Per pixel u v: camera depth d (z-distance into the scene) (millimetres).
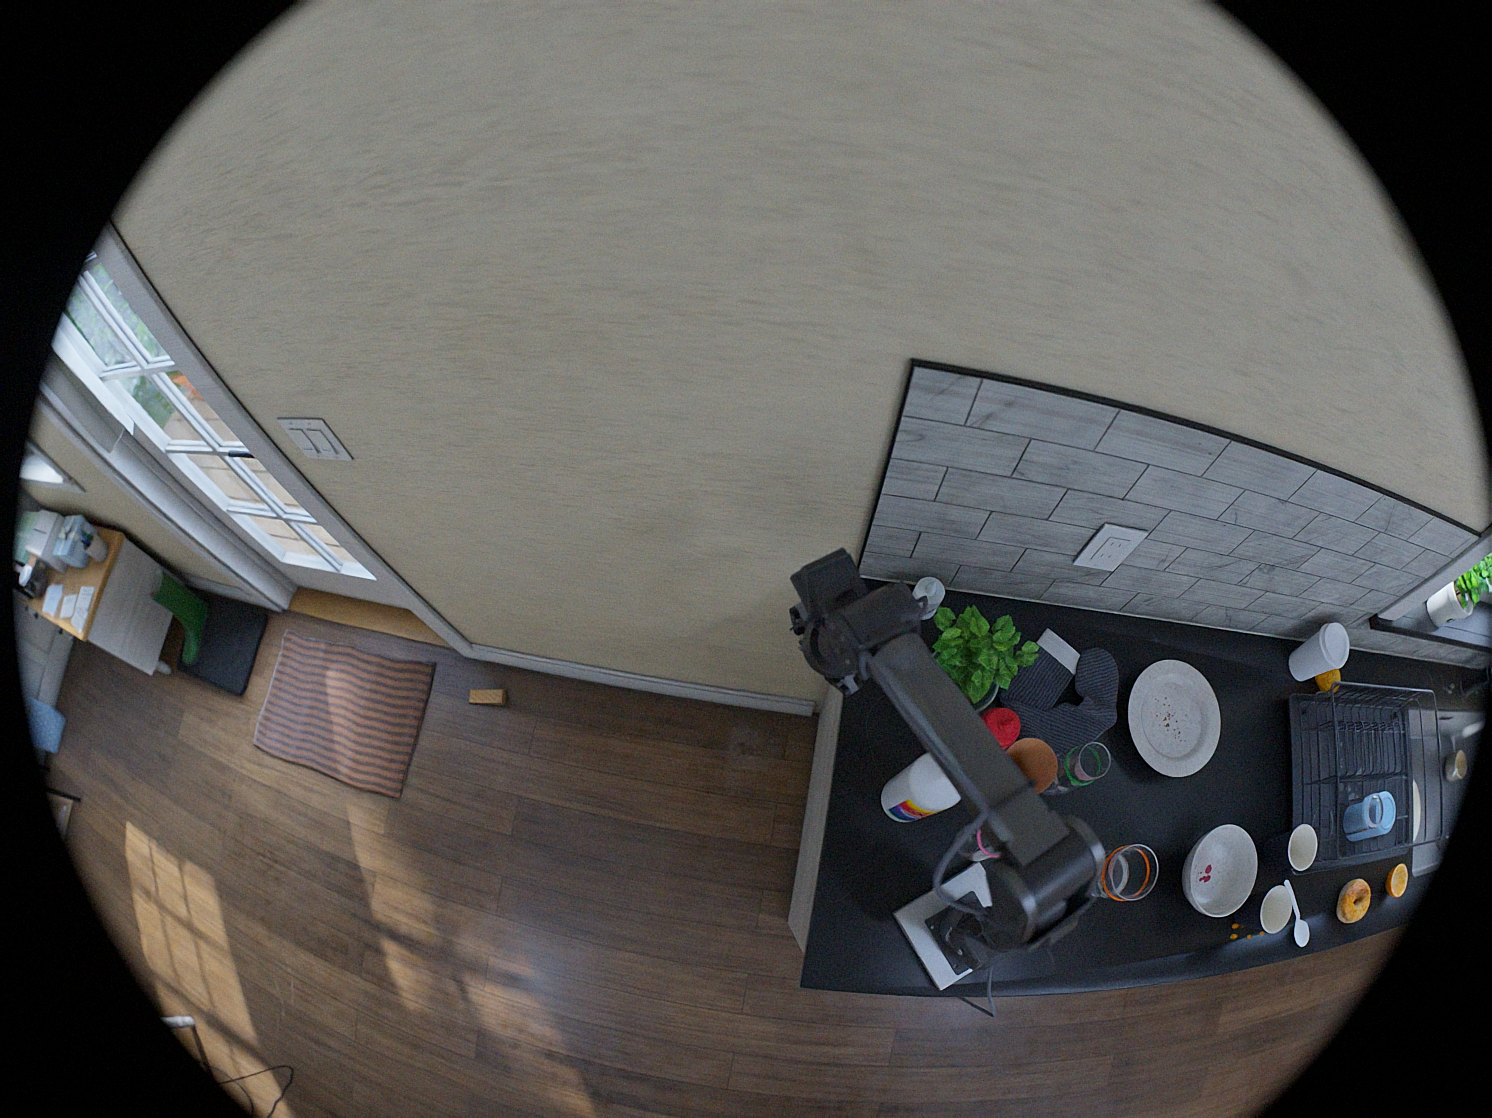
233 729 1800
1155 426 598
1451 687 883
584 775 1785
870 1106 1350
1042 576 935
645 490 913
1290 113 251
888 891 824
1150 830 837
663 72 365
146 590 1713
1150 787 867
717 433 770
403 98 373
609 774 1788
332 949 1500
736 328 610
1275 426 546
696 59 353
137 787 1658
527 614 1493
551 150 434
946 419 668
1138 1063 1325
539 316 622
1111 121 329
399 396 772
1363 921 699
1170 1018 1380
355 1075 1307
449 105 386
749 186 457
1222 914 709
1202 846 804
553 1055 1416
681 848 1699
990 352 577
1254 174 315
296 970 1449
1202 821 835
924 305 543
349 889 1596
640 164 446
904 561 966
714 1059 1428
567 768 1793
